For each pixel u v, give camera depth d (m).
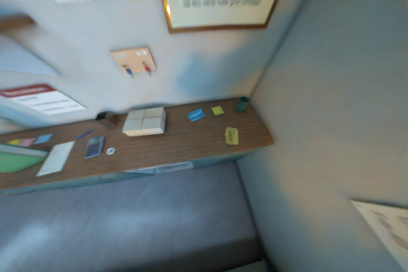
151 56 0.409
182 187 1.212
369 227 0.263
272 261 0.766
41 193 1.164
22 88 0.409
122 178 0.972
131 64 0.419
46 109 0.532
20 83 0.396
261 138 0.583
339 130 0.305
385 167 0.228
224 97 0.753
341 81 0.283
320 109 0.348
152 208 1.096
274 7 0.329
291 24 0.390
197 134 0.605
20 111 0.514
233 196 1.150
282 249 0.637
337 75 0.289
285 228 0.592
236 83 0.647
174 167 1.232
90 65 0.399
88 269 0.835
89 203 1.114
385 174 0.229
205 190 1.191
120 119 0.678
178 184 1.230
